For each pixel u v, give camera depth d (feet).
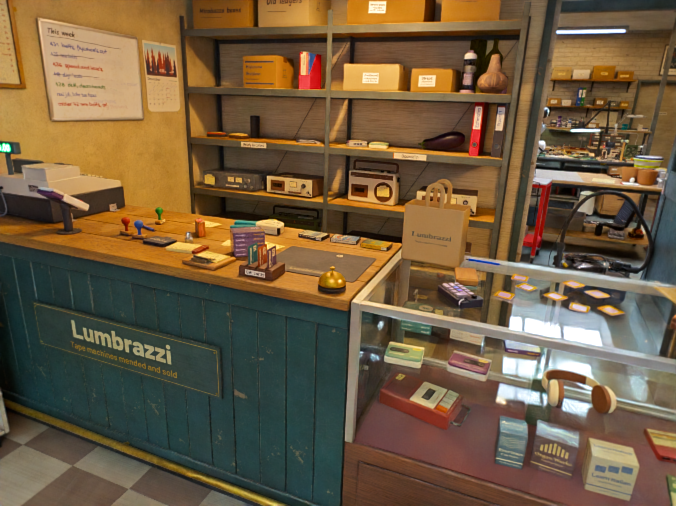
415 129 10.055
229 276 4.693
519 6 8.729
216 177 10.926
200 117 11.120
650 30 25.949
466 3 8.029
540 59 8.799
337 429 4.780
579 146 28.779
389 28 8.474
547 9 8.544
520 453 4.373
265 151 11.565
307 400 4.823
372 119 10.347
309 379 4.739
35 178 6.294
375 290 4.690
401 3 8.365
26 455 6.427
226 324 4.957
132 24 8.892
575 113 28.382
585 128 22.307
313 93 9.346
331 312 4.389
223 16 9.751
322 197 10.415
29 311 6.196
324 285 4.344
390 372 5.967
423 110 9.886
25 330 6.344
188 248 5.410
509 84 9.144
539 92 8.953
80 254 5.402
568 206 23.937
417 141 10.108
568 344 3.636
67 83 7.791
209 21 9.888
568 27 25.891
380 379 5.833
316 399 4.777
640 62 26.508
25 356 6.508
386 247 5.716
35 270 5.919
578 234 16.638
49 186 6.246
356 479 4.809
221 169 11.399
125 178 9.270
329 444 4.874
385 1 8.451
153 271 5.039
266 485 5.391
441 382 5.790
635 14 22.103
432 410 4.954
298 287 4.478
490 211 9.613
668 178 11.283
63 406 6.496
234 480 5.535
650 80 26.524
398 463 4.555
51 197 5.729
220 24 9.822
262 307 4.680
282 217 10.880
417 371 6.013
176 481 6.085
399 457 4.543
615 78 27.152
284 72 10.000
